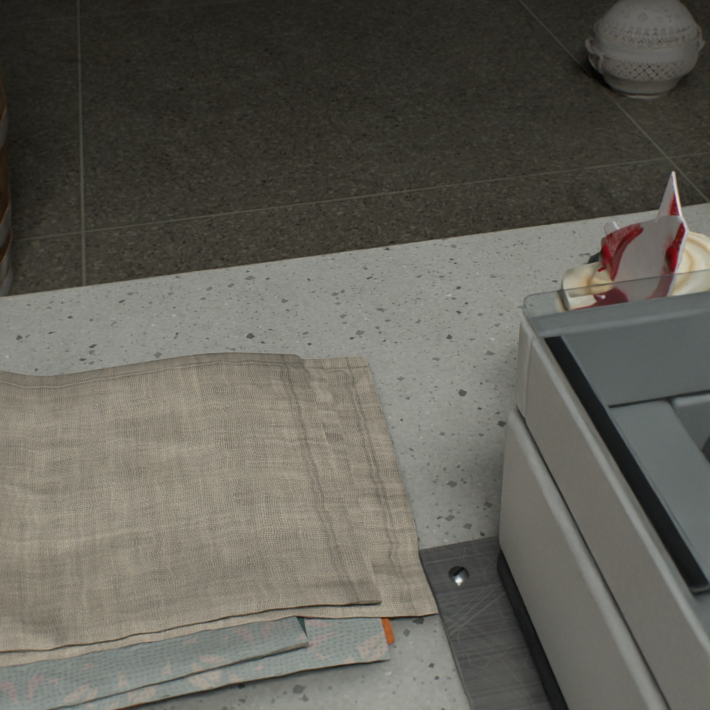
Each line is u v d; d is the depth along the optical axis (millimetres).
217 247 1985
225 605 352
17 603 352
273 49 2705
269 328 503
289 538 379
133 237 2022
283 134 2335
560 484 301
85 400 439
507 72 2551
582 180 2136
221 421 426
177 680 341
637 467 266
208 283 534
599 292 396
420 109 2410
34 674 340
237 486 398
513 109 2395
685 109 2367
